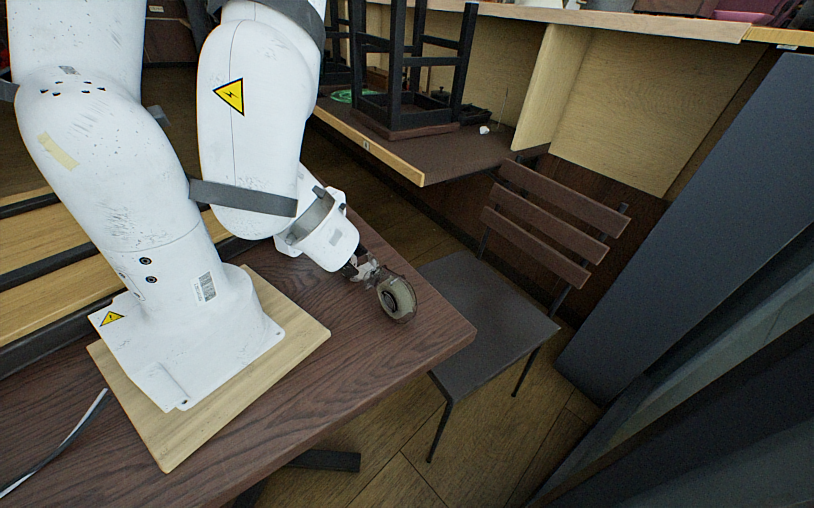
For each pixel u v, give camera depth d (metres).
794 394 0.221
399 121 1.058
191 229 0.269
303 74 0.237
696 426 0.282
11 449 0.292
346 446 0.980
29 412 0.317
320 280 0.493
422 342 0.417
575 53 0.988
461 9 1.050
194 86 4.182
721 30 0.603
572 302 1.373
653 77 0.900
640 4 0.706
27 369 0.350
